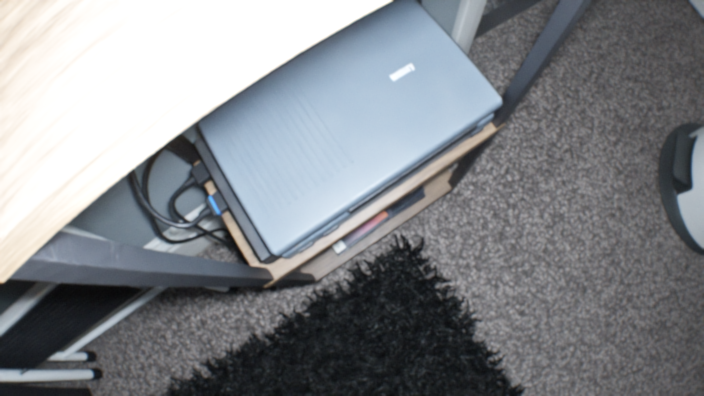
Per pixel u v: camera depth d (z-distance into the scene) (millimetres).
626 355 684
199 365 737
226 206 400
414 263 735
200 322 756
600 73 815
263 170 365
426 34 384
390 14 392
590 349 695
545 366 697
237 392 685
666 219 736
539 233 753
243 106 380
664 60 815
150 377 735
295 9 86
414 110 368
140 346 750
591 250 738
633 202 750
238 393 686
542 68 302
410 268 730
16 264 92
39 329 434
